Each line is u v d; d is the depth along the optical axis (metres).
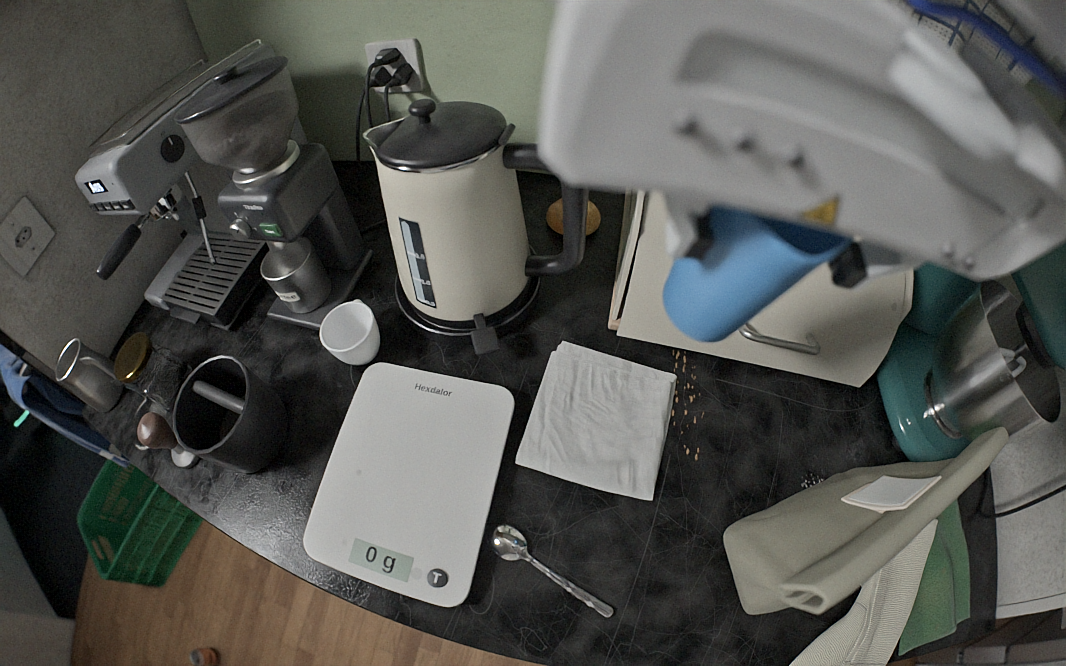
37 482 1.022
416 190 0.294
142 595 0.879
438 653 0.926
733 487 0.348
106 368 0.352
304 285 0.414
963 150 0.052
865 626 0.227
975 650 0.436
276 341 0.450
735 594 0.291
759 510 0.333
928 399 0.339
